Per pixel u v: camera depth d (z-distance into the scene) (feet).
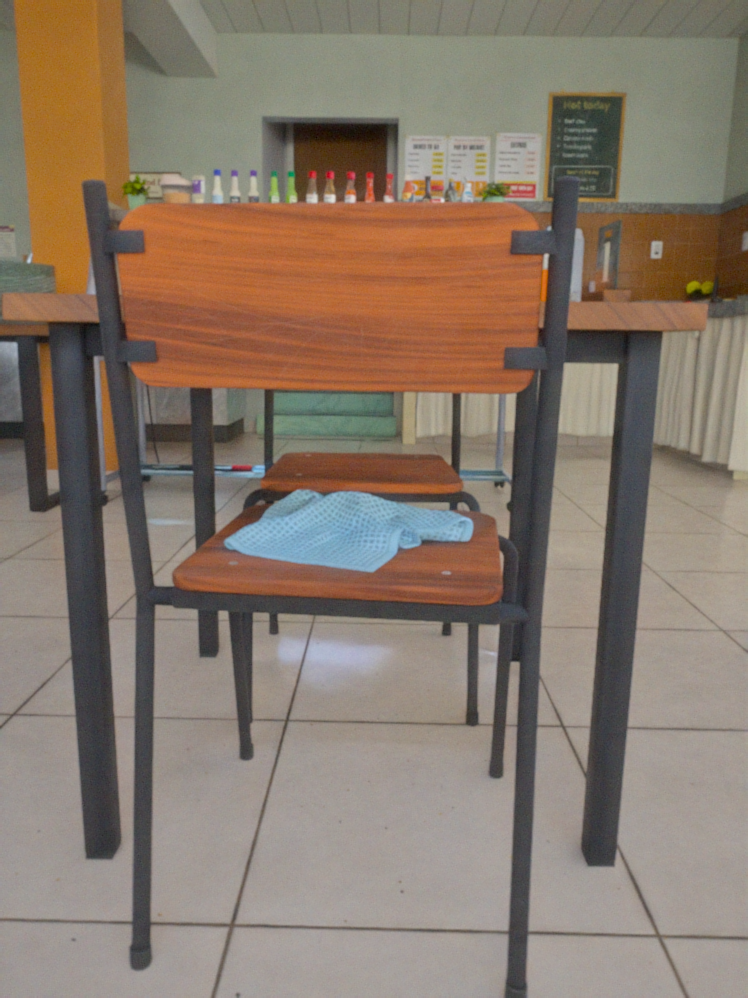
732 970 2.892
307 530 3.174
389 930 3.063
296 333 2.373
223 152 18.411
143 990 2.763
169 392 17.190
